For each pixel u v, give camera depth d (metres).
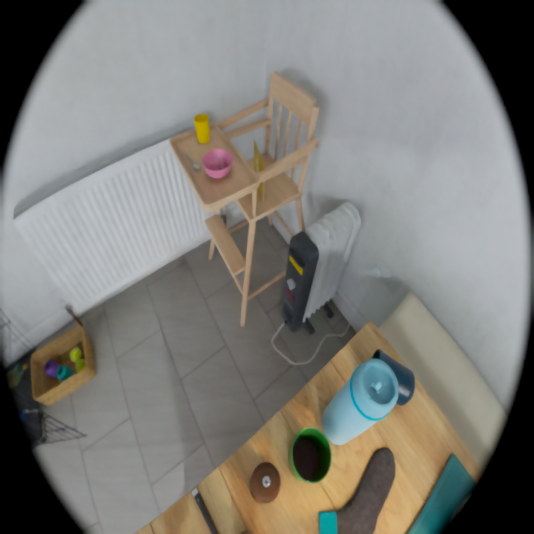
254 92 1.421
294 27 1.083
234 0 1.067
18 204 0.909
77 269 1.184
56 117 0.885
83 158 1.046
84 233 1.115
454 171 0.733
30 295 1.189
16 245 1.014
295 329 1.374
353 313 1.449
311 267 1.032
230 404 1.264
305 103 1.008
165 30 0.975
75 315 1.442
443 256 0.867
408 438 0.527
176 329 1.468
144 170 1.147
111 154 1.086
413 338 0.908
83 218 1.078
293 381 1.335
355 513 0.448
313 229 1.039
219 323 1.497
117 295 1.572
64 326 1.426
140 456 1.115
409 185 0.896
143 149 1.096
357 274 1.328
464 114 0.644
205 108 1.296
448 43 0.600
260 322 1.508
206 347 1.417
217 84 1.261
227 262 1.284
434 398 0.809
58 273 1.128
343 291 1.487
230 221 1.873
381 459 0.500
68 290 1.209
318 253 1.010
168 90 1.128
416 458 0.504
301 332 1.482
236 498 0.468
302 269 1.047
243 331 1.475
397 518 0.445
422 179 0.842
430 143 0.772
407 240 0.987
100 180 1.036
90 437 1.135
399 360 0.625
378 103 0.884
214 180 0.966
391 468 0.490
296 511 0.459
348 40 0.885
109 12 0.805
